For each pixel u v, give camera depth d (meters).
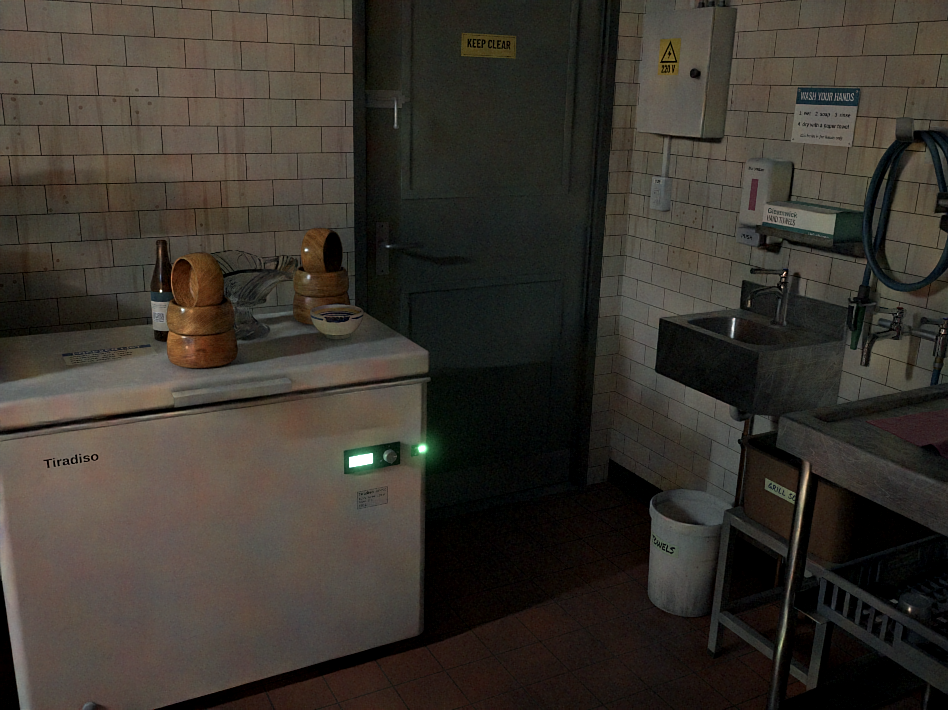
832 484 2.049
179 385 1.949
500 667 2.399
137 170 2.438
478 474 3.302
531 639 2.525
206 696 2.255
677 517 2.797
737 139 2.744
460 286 3.049
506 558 2.957
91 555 1.961
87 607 1.988
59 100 2.305
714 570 2.616
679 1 2.899
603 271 3.276
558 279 3.232
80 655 2.010
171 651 2.113
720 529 2.561
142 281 2.522
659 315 3.165
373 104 2.735
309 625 2.274
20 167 2.304
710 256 2.905
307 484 2.163
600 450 3.504
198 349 2.011
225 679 2.201
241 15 2.456
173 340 2.024
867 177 2.353
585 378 3.372
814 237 2.341
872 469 1.607
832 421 1.813
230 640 2.179
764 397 2.373
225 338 2.045
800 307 2.581
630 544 3.071
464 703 2.255
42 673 1.980
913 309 2.278
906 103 2.231
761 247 2.707
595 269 3.256
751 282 2.742
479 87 2.889
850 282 2.438
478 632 2.551
